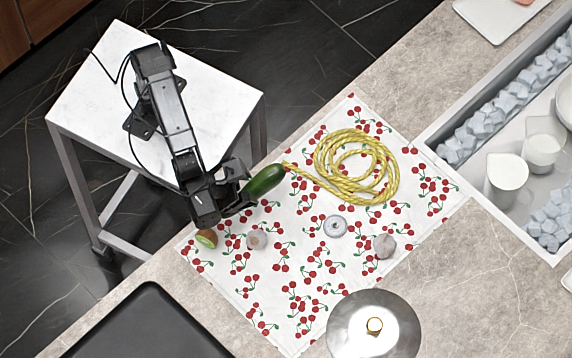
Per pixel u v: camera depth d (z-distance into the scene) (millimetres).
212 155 3270
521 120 3460
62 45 4437
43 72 4397
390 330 2570
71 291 4104
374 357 2553
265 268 3169
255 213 3224
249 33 4460
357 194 3245
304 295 3143
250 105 3323
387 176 3264
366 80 3367
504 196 3275
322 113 3330
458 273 3168
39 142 4299
